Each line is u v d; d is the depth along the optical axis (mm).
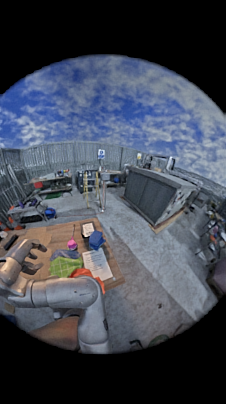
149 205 1649
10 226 1132
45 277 250
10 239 339
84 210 2022
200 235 1176
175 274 650
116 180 3512
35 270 111
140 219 1833
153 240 1290
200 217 1897
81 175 2435
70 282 88
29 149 1707
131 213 2030
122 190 3435
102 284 276
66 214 1824
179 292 389
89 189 2889
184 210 2234
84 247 468
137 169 1755
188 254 867
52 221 1564
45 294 54
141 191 1834
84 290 83
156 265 863
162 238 1310
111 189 3437
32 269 105
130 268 880
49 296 54
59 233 535
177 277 597
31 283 59
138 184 1925
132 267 891
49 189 2344
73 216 1788
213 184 2325
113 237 1373
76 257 393
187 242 1109
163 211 1296
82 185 2671
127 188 2441
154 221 1550
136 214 2002
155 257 985
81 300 67
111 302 489
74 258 388
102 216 1869
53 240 473
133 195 2186
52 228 565
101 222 1695
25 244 121
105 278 308
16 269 60
